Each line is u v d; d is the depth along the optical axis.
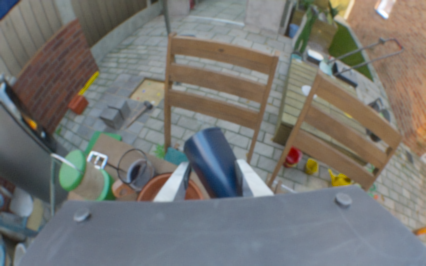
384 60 2.250
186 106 0.650
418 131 1.433
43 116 0.976
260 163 1.304
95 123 1.301
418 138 1.502
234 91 0.585
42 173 0.670
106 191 0.334
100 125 1.297
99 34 1.502
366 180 0.585
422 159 1.687
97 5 1.176
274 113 1.537
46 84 0.886
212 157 0.117
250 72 1.769
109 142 0.444
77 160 0.246
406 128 1.656
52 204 0.545
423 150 1.573
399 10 1.467
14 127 0.358
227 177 0.122
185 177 0.118
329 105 1.318
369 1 2.568
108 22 1.538
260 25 2.300
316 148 0.610
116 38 1.854
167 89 0.624
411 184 1.435
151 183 0.288
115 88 1.513
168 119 0.711
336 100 0.500
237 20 2.445
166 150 0.791
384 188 1.351
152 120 1.369
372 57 2.708
